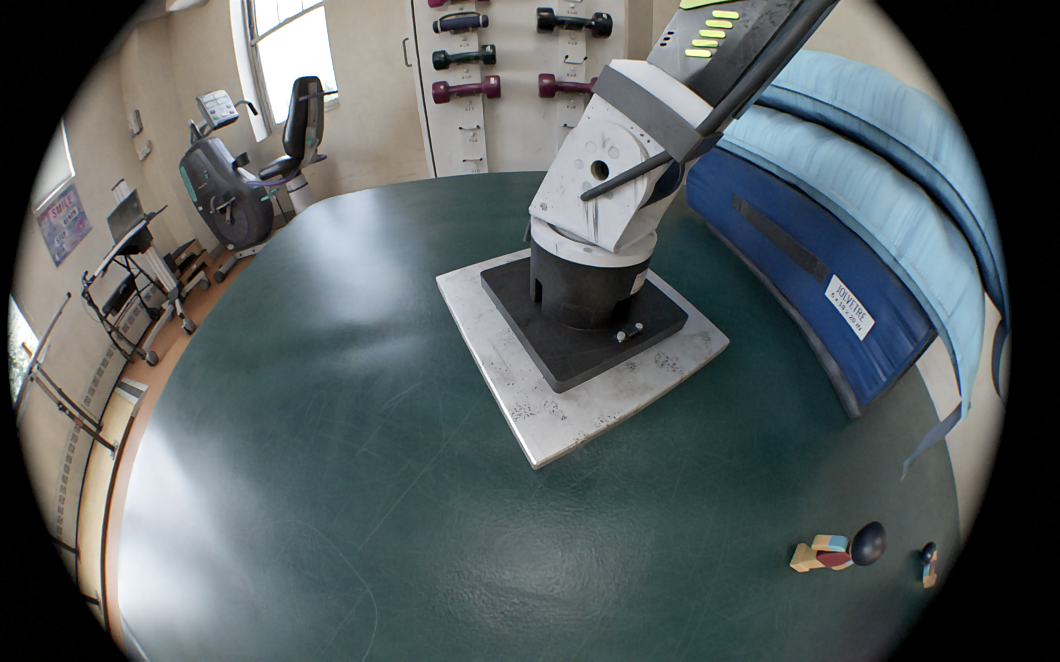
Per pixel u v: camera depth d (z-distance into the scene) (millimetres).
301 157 1116
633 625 102
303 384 229
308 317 289
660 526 144
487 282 257
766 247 267
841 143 92
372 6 747
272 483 164
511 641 103
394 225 430
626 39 970
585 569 132
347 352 254
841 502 108
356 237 413
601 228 153
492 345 228
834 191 115
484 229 392
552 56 553
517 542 147
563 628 107
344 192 1803
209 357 257
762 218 248
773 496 137
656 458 177
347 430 200
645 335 209
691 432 185
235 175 1071
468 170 840
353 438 196
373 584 125
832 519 102
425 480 176
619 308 229
